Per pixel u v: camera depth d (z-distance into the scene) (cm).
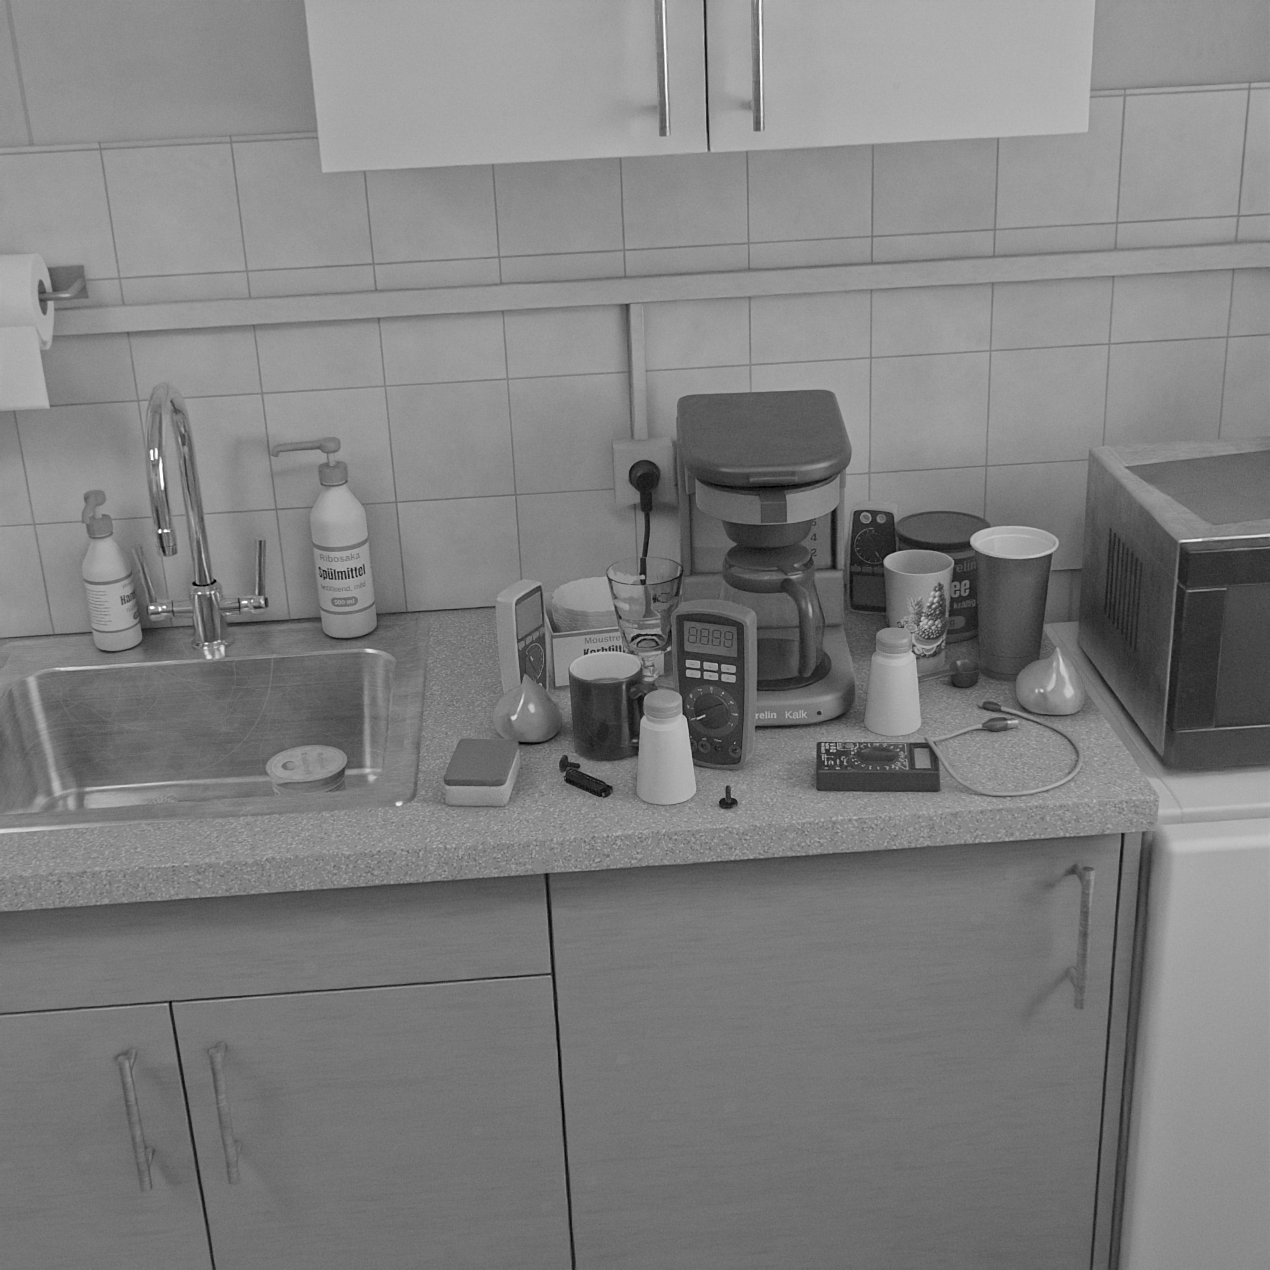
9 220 218.4
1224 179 225.9
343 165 186.8
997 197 225.0
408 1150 204.2
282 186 218.9
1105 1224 214.8
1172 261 227.8
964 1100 206.5
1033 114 189.3
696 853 187.3
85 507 222.9
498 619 208.2
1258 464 216.0
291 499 234.1
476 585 240.3
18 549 234.3
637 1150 206.3
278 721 232.7
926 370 232.9
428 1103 201.9
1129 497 210.5
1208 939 196.6
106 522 227.6
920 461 237.6
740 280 225.2
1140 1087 205.7
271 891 185.8
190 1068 198.2
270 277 223.0
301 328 225.7
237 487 233.0
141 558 228.3
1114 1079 206.7
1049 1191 212.3
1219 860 192.9
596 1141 205.4
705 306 227.9
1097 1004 202.6
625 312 227.5
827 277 225.7
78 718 230.9
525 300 224.4
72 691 229.7
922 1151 208.9
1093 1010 202.9
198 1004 195.1
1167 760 203.3
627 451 230.3
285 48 213.6
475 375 229.4
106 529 227.9
